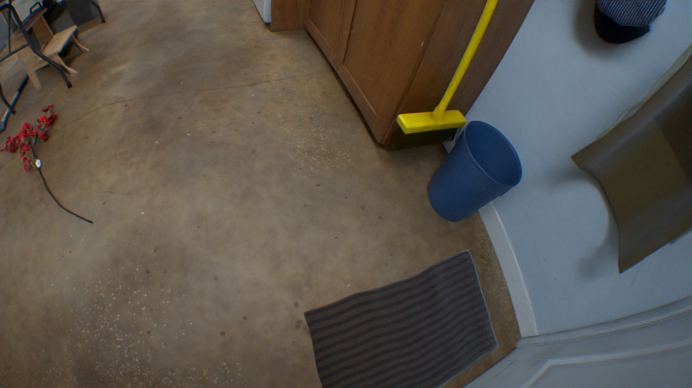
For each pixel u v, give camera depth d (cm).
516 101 60.5
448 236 84.3
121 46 140.8
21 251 76.5
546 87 47.0
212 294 75.2
